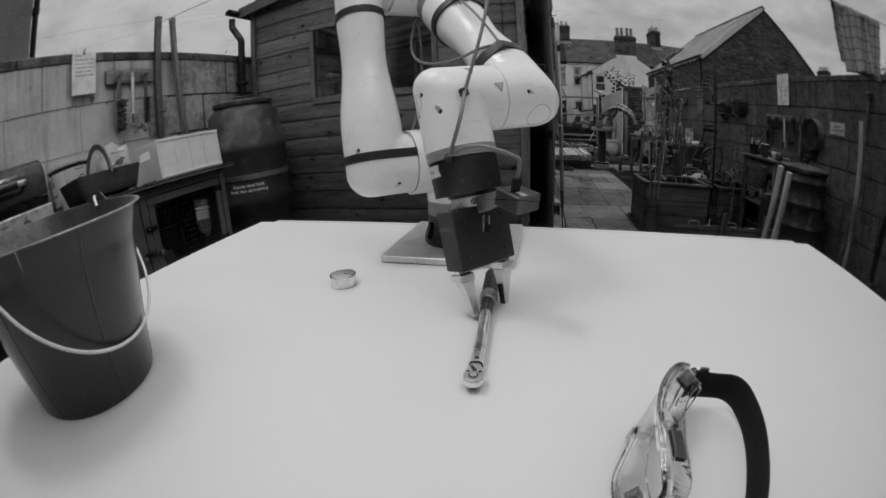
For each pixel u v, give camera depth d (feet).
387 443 1.134
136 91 4.872
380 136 2.345
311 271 2.586
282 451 1.077
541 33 6.981
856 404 0.779
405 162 2.425
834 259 5.823
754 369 1.217
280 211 6.952
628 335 1.631
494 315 1.917
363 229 3.523
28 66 2.613
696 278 2.129
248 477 0.952
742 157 10.989
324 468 1.022
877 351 0.976
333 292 2.253
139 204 3.986
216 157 5.192
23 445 0.729
